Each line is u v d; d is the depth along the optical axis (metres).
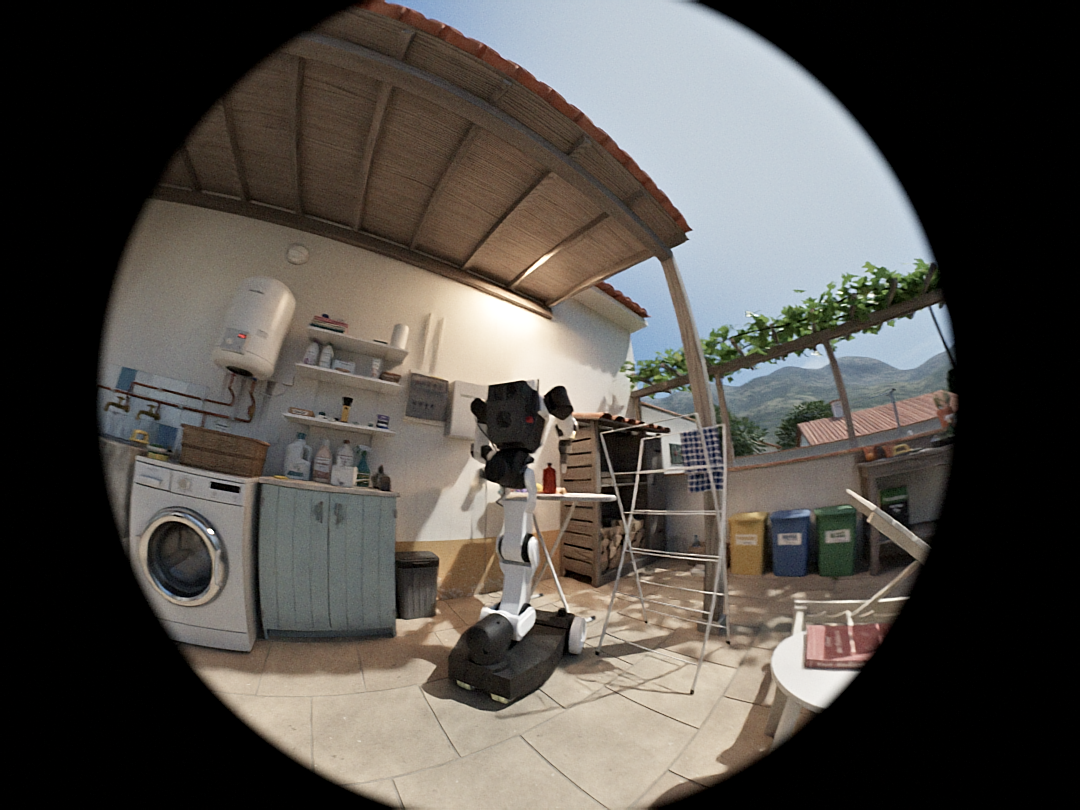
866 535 1.144
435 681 0.831
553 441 2.754
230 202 1.240
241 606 0.668
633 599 1.726
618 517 2.649
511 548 1.182
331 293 1.780
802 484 1.845
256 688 0.449
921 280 0.919
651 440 3.019
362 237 1.951
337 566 1.092
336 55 0.523
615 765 0.403
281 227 1.568
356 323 1.867
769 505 2.063
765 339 2.220
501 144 1.276
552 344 3.089
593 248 2.155
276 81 0.613
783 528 1.605
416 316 2.186
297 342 1.573
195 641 0.459
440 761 0.417
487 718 0.642
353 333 1.839
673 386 3.392
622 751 0.456
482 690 0.807
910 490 0.989
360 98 0.885
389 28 0.545
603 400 3.405
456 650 0.908
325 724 0.437
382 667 0.855
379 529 1.278
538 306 3.020
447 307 2.388
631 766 0.388
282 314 1.292
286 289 1.299
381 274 2.064
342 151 1.210
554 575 1.602
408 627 1.270
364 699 0.623
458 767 0.404
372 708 0.588
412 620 1.363
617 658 1.023
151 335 0.881
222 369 1.121
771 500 2.059
